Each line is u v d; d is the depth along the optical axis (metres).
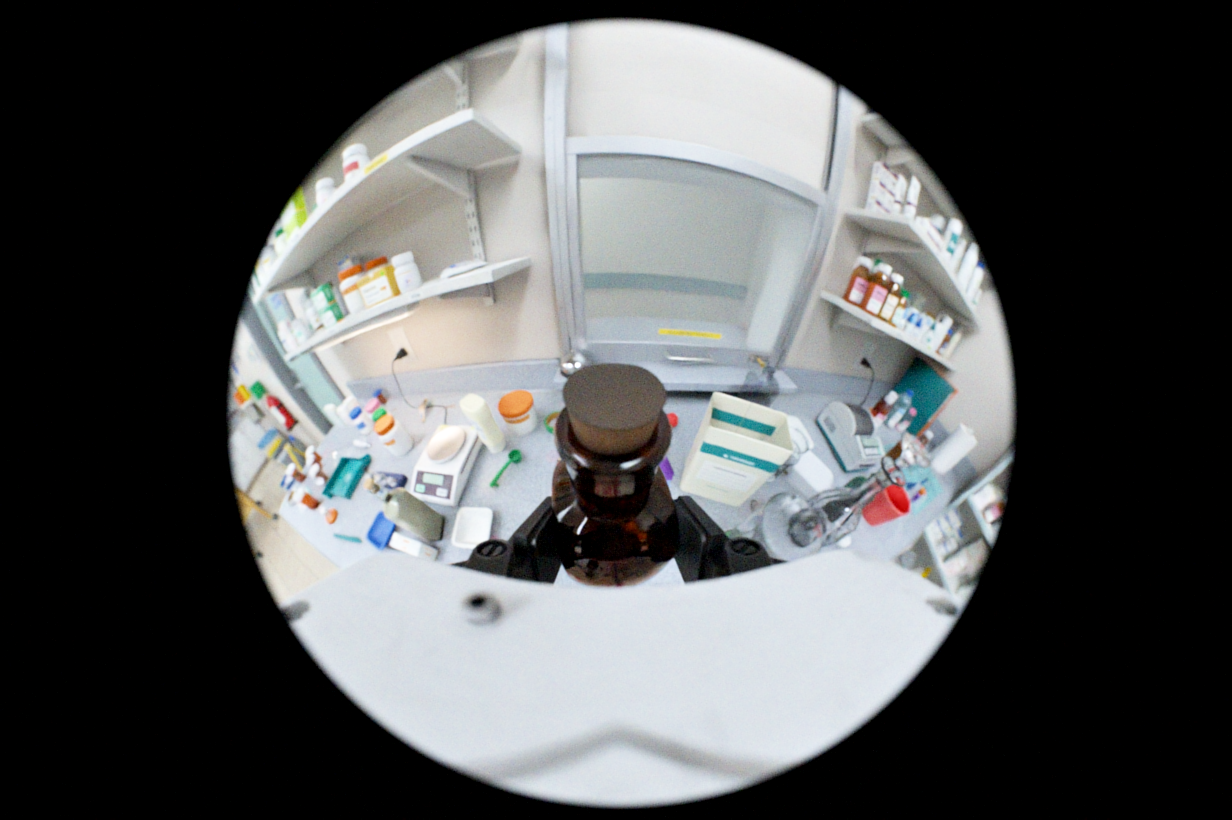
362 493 0.323
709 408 0.333
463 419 0.533
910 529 0.249
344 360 0.472
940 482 0.308
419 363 0.544
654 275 1.680
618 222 1.373
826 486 0.345
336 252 0.221
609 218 1.347
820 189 0.230
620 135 0.217
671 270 1.663
